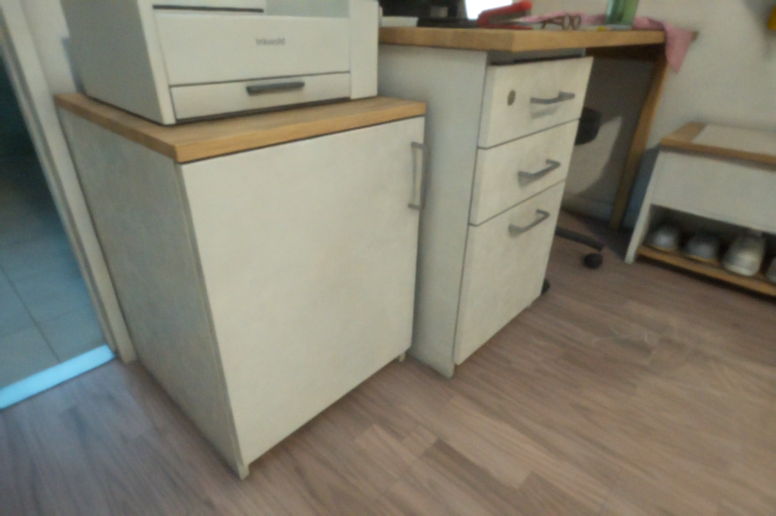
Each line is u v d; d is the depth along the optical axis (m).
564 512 0.771
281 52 0.662
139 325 0.948
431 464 0.849
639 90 1.685
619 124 1.772
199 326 0.667
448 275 0.938
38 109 0.785
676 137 1.367
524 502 0.786
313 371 0.825
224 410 0.728
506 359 1.118
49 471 0.817
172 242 0.621
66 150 0.836
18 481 0.799
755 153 1.222
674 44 1.234
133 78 0.594
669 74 1.605
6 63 0.790
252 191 0.597
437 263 0.949
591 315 1.295
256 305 0.669
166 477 0.812
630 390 1.033
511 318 1.173
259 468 0.833
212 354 0.670
